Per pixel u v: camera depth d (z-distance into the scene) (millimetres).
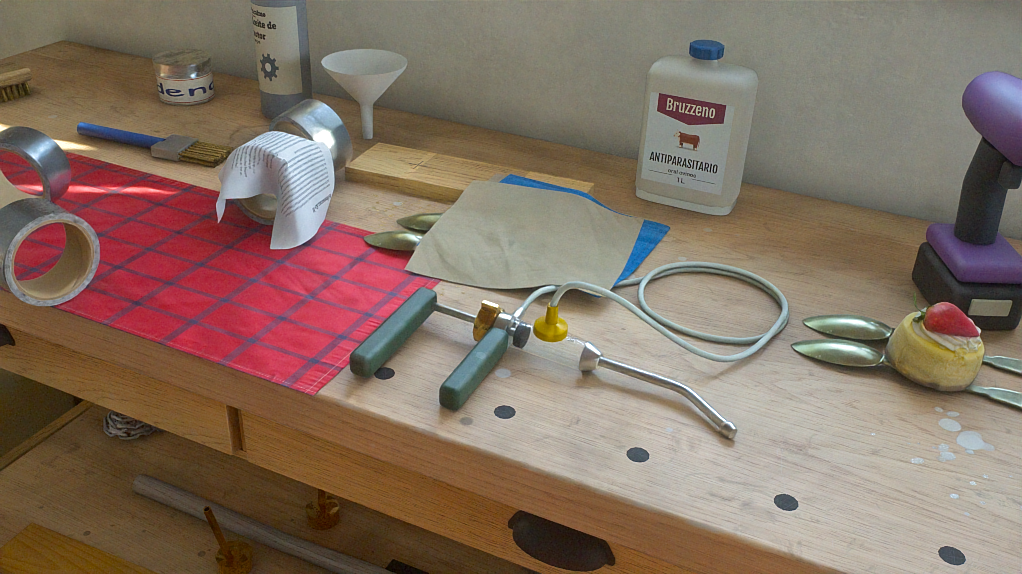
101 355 960
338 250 1072
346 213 1154
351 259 1055
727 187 1164
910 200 1197
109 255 1044
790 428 831
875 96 1160
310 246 1078
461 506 915
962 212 984
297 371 874
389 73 1272
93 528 1570
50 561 1457
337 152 1181
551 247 1081
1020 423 848
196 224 1113
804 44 1169
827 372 905
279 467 1009
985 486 775
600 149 1349
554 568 898
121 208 1141
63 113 1399
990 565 702
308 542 1521
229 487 1663
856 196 1224
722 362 913
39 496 1628
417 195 1204
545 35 1308
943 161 1160
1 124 1355
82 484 1657
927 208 1193
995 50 1083
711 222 1169
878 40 1131
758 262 1086
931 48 1110
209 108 1437
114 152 1285
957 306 962
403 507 952
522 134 1392
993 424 846
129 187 1191
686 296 1016
